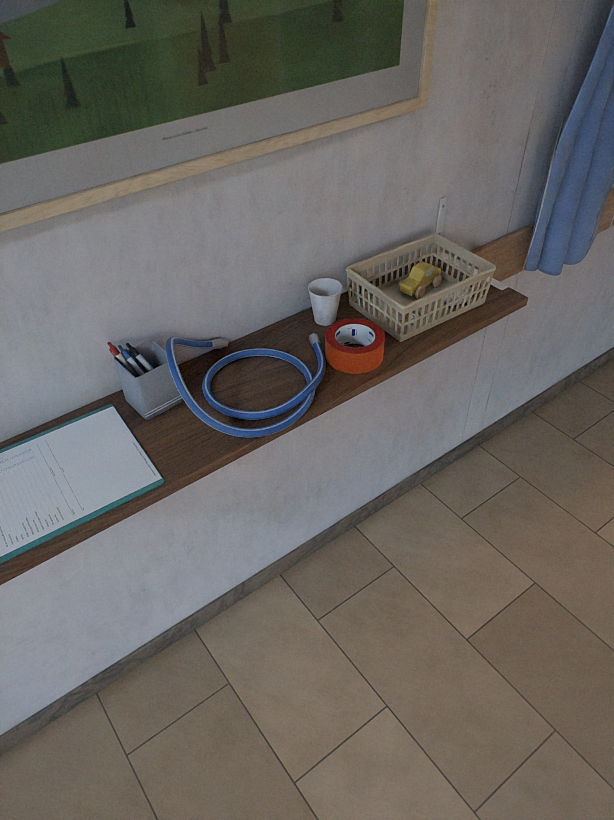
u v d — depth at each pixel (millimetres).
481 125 1368
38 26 769
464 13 1170
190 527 1526
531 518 2046
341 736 1565
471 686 1649
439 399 1936
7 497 972
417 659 1706
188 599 1696
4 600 1281
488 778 1488
